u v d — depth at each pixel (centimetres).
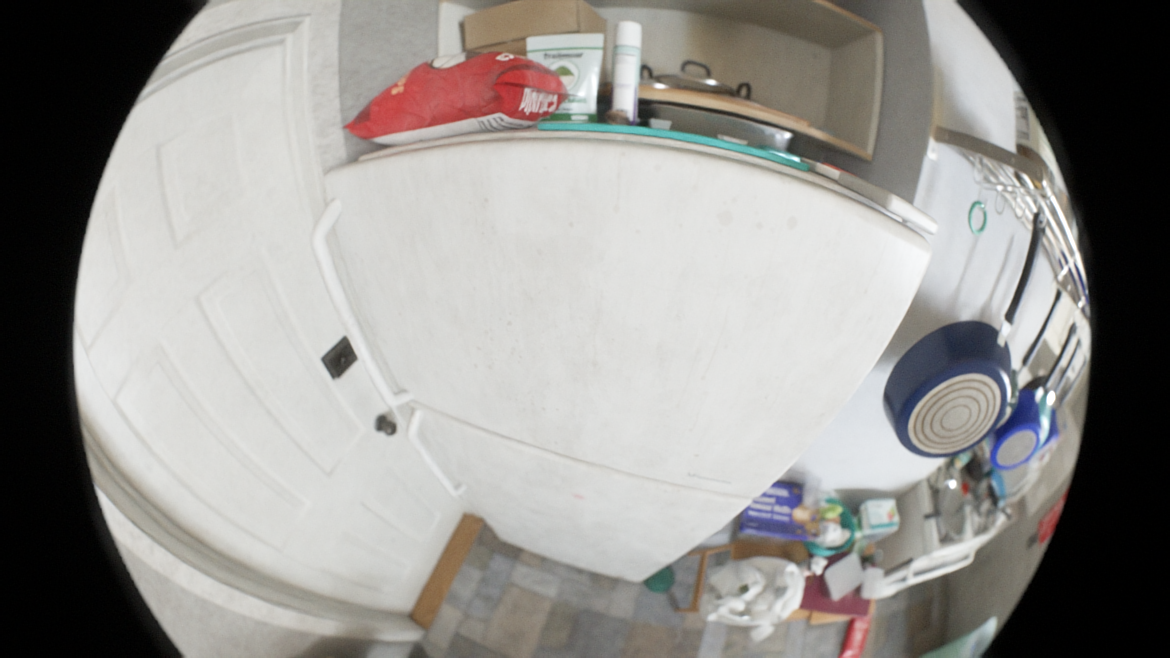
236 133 21.7
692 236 22.6
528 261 28.8
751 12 38.3
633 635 102.2
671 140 24.2
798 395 28.2
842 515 77.8
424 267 33.5
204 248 24.4
